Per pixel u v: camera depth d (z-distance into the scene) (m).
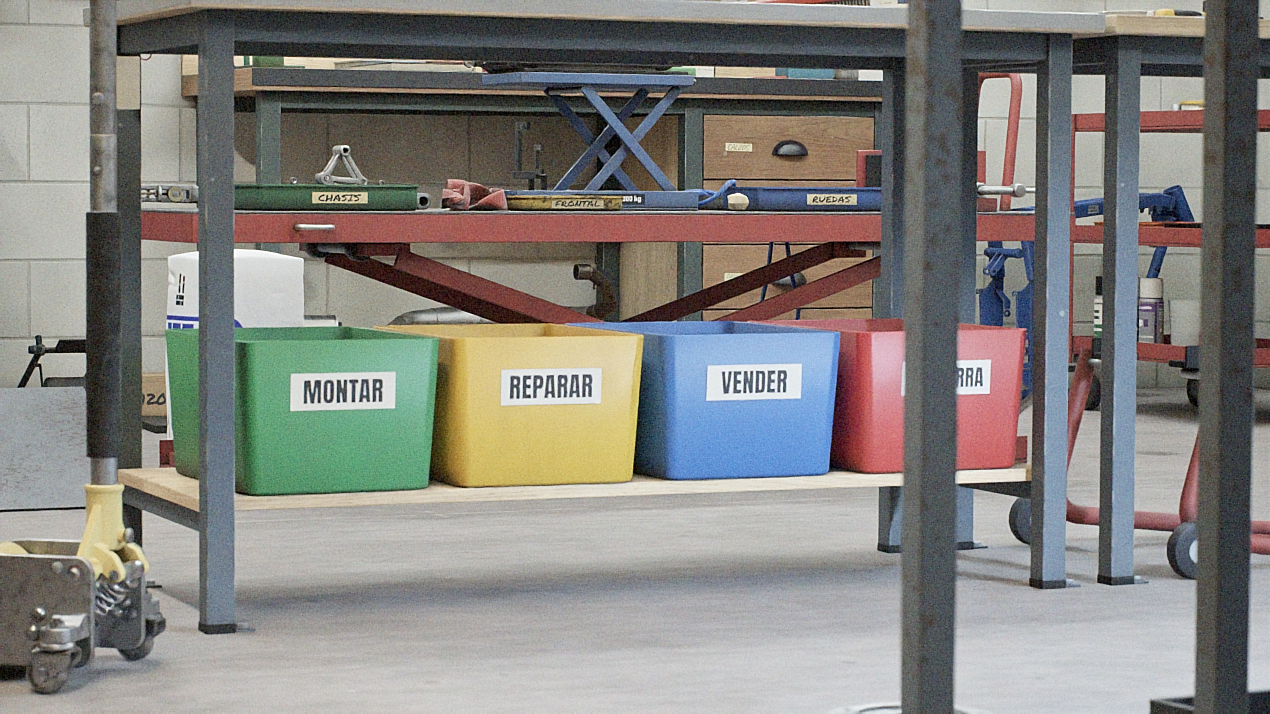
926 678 2.203
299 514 5.653
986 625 4.275
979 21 4.515
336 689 3.704
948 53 2.183
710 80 7.958
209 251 4.117
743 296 8.076
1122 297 4.685
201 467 4.153
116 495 3.764
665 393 4.434
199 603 4.173
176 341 4.452
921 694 2.202
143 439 7.276
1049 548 4.658
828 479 4.551
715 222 6.171
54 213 7.959
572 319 6.143
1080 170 9.168
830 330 4.625
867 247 6.723
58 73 7.944
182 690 3.690
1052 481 4.654
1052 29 4.566
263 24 4.138
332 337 4.623
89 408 3.755
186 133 8.086
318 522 5.522
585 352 4.368
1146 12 5.158
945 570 2.205
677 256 8.043
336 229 5.858
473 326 4.709
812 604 4.479
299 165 8.213
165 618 3.924
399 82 7.625
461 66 7.725
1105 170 4.700
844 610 4.418
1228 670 2.305
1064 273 4.643
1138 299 8.257
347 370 4.231
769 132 8.080
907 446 2.211
